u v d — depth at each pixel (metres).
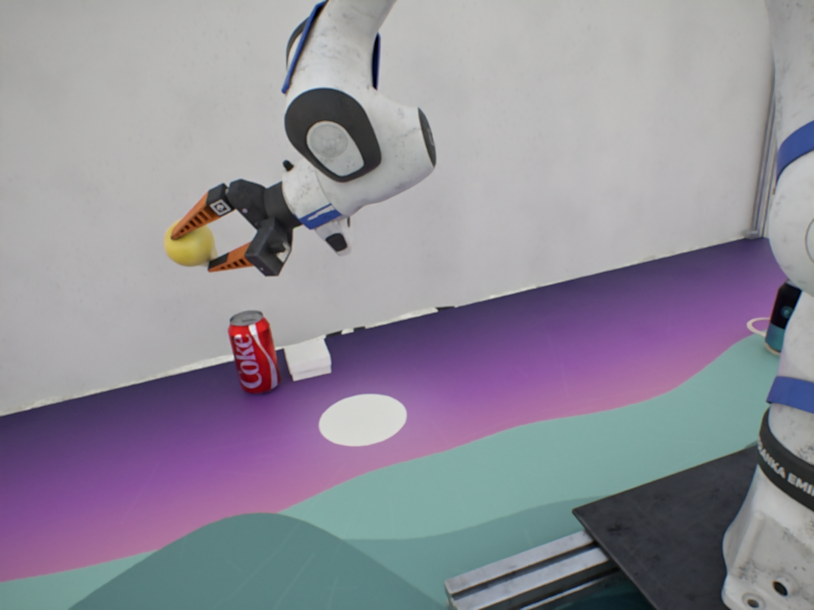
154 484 0.794
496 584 0.570
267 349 0.936
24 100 0.840
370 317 1.139
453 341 1.059
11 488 0.813
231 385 0.996
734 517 0.598
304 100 0.625
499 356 1.000
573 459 0.764
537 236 1.194
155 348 1.035
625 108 1.149
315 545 0.677
